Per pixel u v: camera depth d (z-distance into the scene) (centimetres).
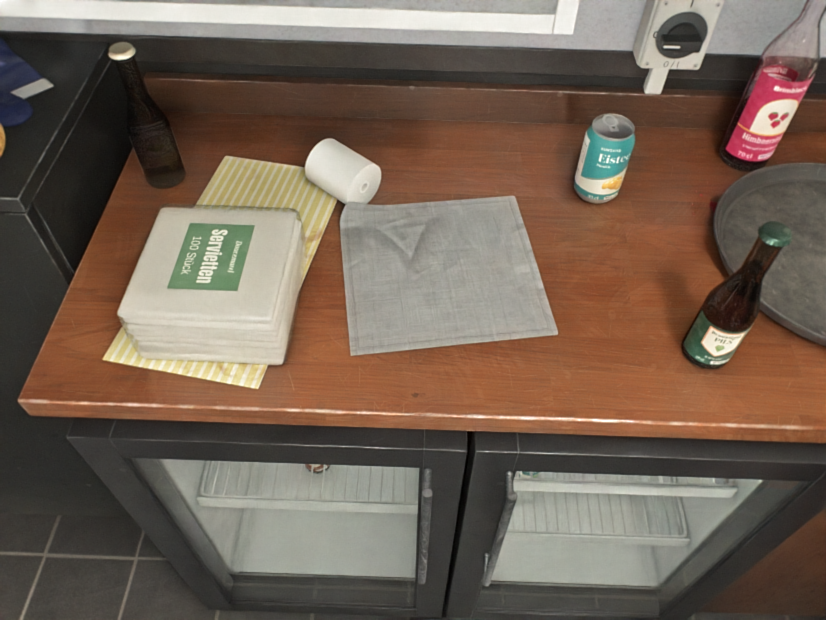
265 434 80.2
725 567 108.3
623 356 81.4
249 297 74.1
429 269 89.3
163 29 100.4
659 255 91.7
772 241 65.3
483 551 105.8
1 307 97.2
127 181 99.0
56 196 88.7
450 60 102.3
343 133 106.7
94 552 155.4
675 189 100.0
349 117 109.3
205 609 148.2
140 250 90.6
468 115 108.2
